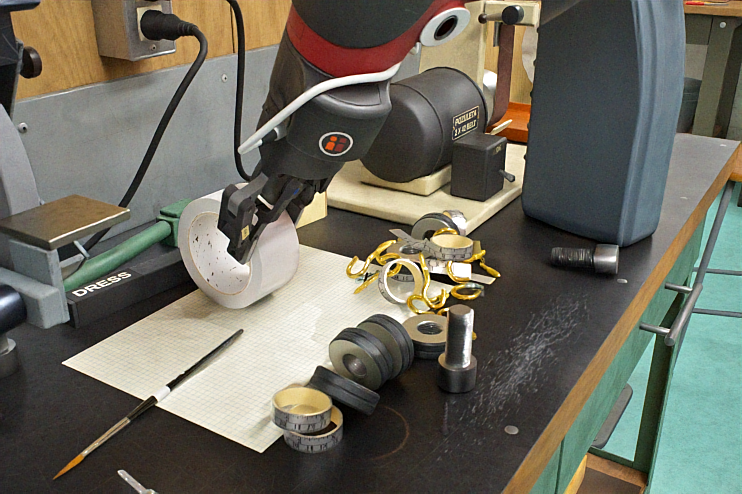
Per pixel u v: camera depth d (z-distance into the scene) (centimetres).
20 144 43.3
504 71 107.2
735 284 276.4
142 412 55.8
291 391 54.6
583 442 78.5
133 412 55.4
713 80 343.0
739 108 391.7
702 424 201.5
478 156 90.5
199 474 50.4
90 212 43.2
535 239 86.3
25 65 47.4
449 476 50.3
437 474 50.5
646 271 78.9
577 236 87.2
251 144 51.4
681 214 93.6
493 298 73.3
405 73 134.4
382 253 82.6
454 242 76.2
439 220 78.3
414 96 90.3
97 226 42.0
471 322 57.5
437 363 62.8
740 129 394.9
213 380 60.2
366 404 53.6
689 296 98.2
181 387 59.4
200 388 59.2
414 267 72.1
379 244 84.8
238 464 51.3
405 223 89.8
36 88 75.8
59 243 40.1
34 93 75.7
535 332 67.4
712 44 338.2
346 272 77.2
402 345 58.0
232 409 56.8
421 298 70.8
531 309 71.3
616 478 149.2
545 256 82.1
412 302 72.3
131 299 71.4
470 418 56.1
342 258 81.2
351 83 49.4
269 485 49.5
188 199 86.5
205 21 93.0
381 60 49.7
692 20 339.1
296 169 57.3
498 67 105.1
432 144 90.5
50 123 76.4
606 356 68.4
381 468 51.0
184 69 89.9
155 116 87.7
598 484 147.6
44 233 40.4
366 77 49.6
